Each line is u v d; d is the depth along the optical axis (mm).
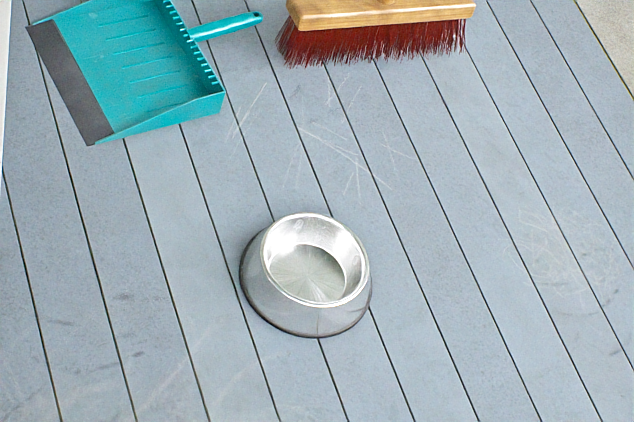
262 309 1566
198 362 1510
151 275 1570
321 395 1526
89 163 1654
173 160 1694
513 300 1695
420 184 1782
